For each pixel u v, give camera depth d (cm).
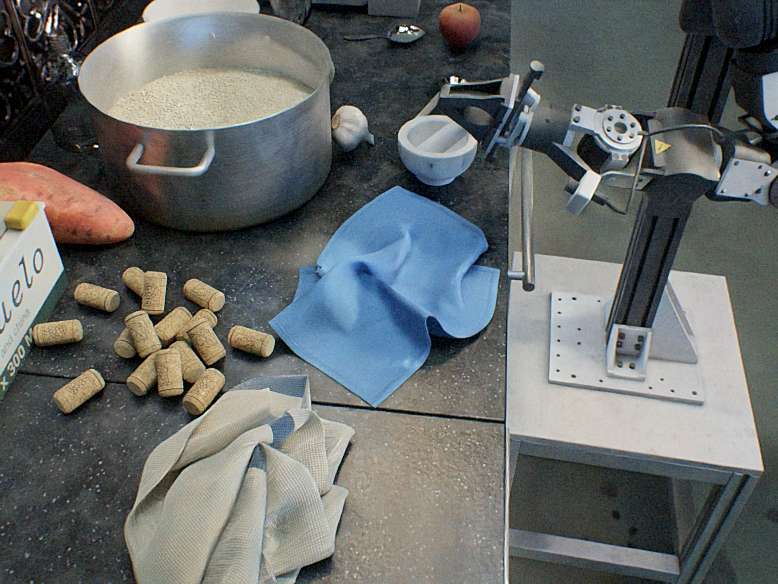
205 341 79.5
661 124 90.5
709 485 174.4
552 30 340.4
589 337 140.4
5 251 76.4
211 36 109.7
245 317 86.1
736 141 89.6
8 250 76.5
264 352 80.6
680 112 90.3
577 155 87.4
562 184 257.2
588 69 314.9
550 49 327.3
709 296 149.9
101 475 71.3
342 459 72.8
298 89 108.6
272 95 107.3
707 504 133.9
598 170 89.9
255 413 68.7
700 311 146.9
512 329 143.1
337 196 102.4
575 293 148.7
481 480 71.2
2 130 103.4
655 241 120.7
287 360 81.6
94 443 73.8
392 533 67.3
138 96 106.8
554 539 149.2
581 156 89.9
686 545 143.0
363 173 106.3
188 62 111.3
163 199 93.3
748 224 242.7
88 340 83.4
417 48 133.2
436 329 81.8
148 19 124.7
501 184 104.7
